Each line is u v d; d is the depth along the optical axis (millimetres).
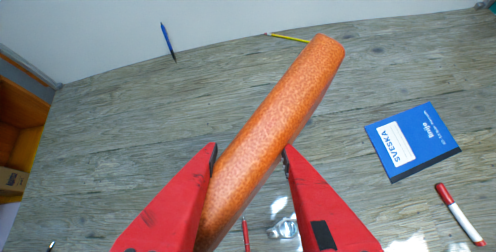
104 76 782
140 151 618
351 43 671
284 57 683
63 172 629
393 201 461
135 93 716
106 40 671
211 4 622
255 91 644
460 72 568
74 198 584
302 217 98
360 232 79
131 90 725
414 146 499
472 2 653
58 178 622
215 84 677
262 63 685
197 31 701
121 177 592
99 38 659
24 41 612
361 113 566
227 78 680
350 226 83
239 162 143
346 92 599
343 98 593
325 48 168
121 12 596
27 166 1119
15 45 619
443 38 630
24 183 980
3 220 956
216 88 670
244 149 146
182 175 121
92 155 639
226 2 622
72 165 635
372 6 661
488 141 474
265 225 488
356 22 707
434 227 419
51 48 653
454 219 418
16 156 1166
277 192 516
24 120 1171
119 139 647
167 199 100
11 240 554
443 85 560
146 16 624
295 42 703
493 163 451
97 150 643
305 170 127
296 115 155
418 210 441
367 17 700
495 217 406
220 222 135
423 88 567
